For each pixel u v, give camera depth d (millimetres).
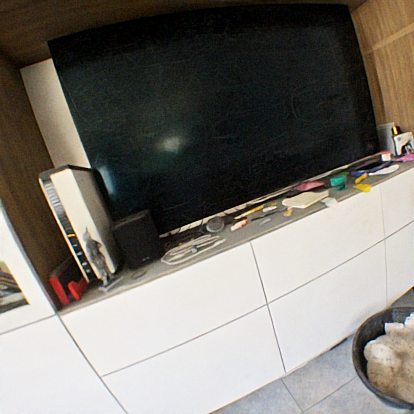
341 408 664
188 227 943
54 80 769
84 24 648
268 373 750
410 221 841
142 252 662
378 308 871
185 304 613
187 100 782
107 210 795
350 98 976
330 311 782
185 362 646
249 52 813
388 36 912
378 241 797
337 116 970
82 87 681
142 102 742
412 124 991
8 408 513
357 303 821
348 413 638
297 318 740
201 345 651
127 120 739
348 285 786
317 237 704
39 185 662
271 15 811
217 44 776
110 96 711
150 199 803
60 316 533
